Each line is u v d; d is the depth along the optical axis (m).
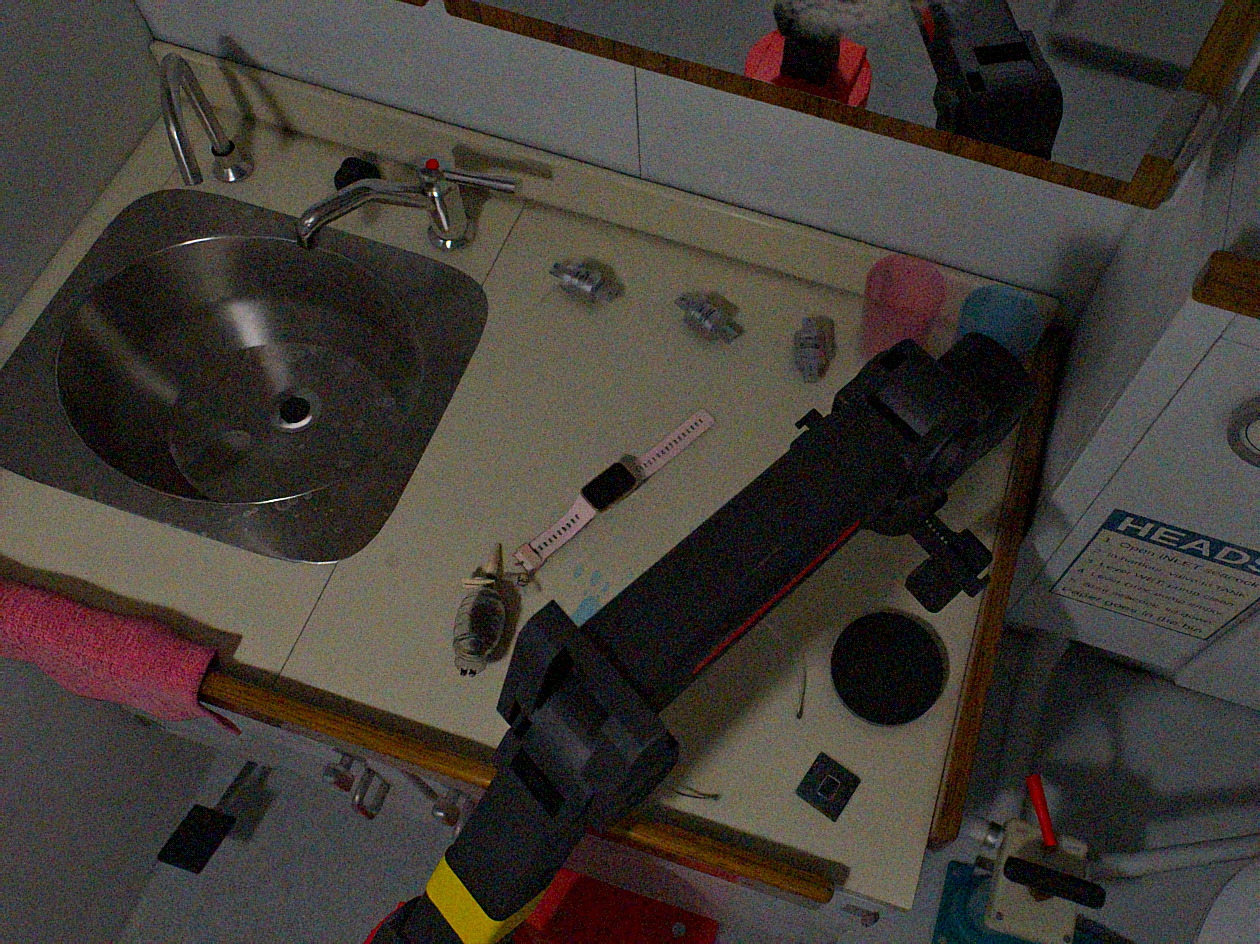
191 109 1.186
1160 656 1.150
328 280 1.156
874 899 0.876
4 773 1.244
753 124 0.987
